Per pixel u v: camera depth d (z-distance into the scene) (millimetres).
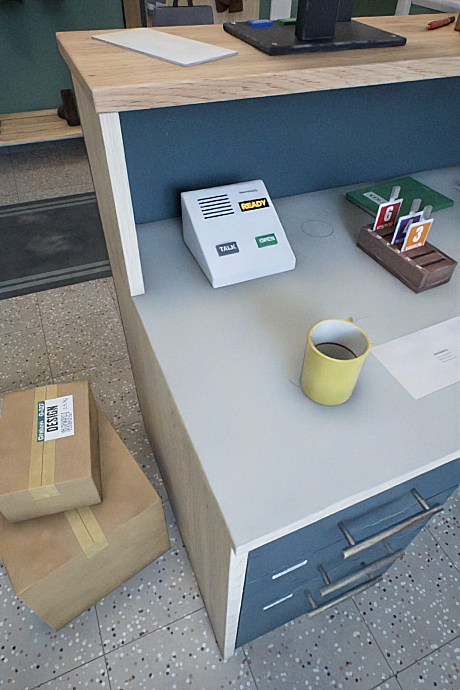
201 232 803
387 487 555
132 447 1396
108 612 1074
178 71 593
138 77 568
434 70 704
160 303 760
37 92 2873
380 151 1071
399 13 2093
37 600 890
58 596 937
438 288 815
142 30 746
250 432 582
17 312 1824
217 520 547
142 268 830
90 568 953
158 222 948
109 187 650
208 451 560
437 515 1272
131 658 1011
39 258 2089
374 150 1062
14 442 922
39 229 2267
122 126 797
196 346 690
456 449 574
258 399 621
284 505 513
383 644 1046
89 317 1816
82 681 979
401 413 612
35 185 2610
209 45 686
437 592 1129
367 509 633
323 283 815
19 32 2636
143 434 1431
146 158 853
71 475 874
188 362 666
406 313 762
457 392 642
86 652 1017
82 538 905
